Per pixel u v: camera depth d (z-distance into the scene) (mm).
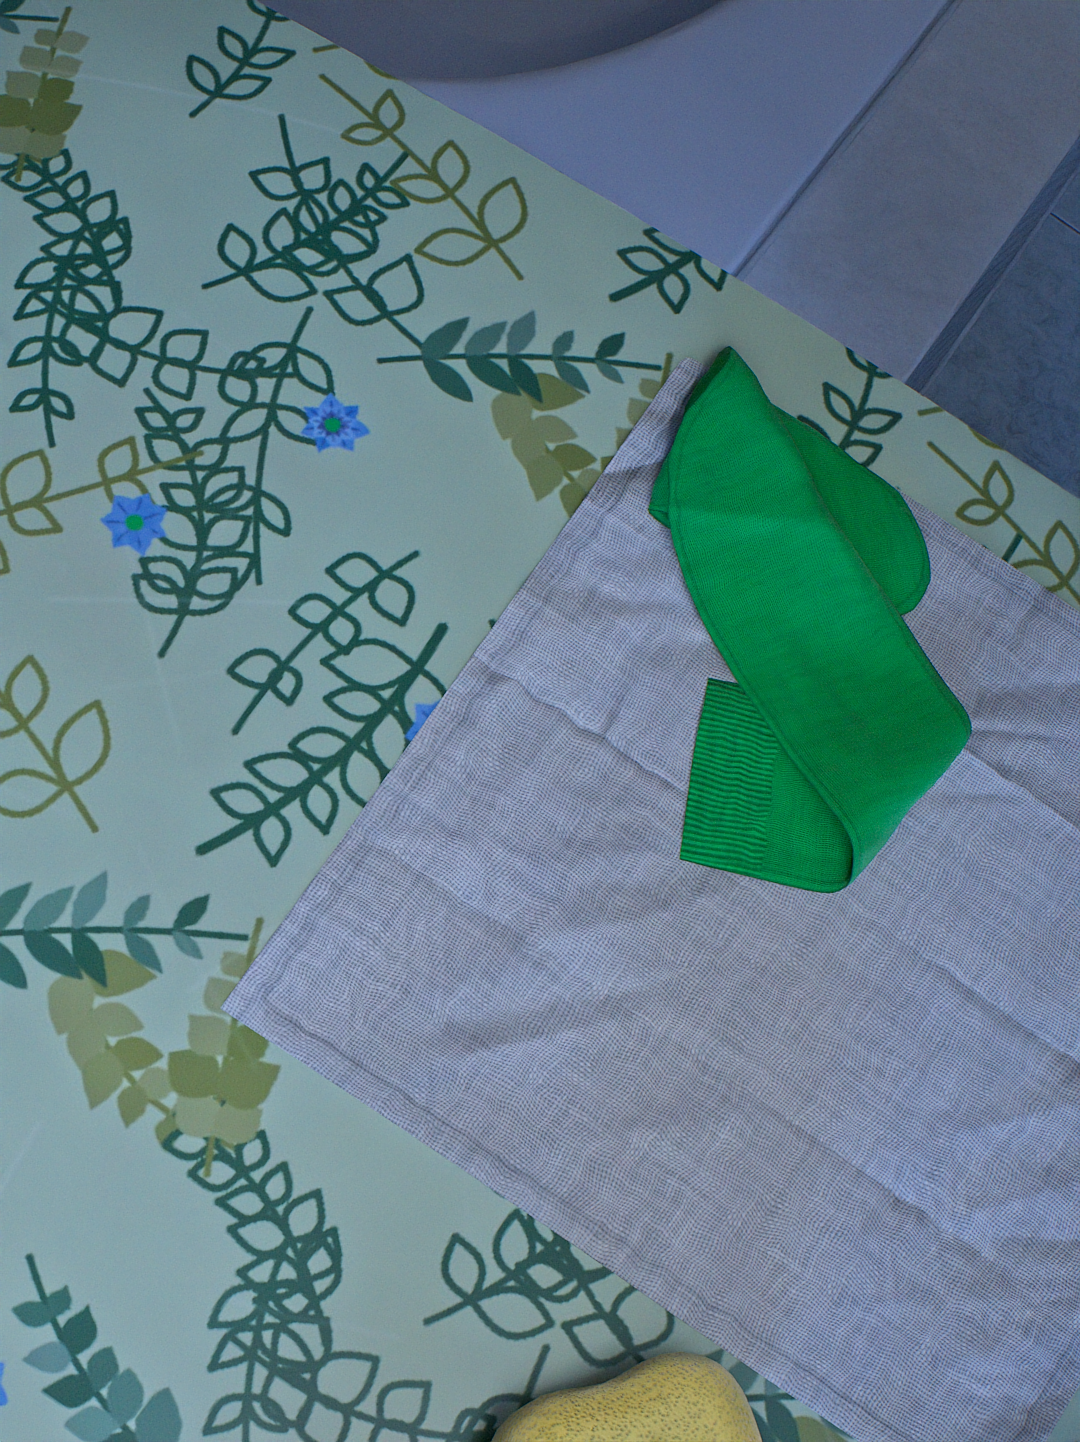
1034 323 1853
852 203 1385
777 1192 711
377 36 1792
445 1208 709
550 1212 708
